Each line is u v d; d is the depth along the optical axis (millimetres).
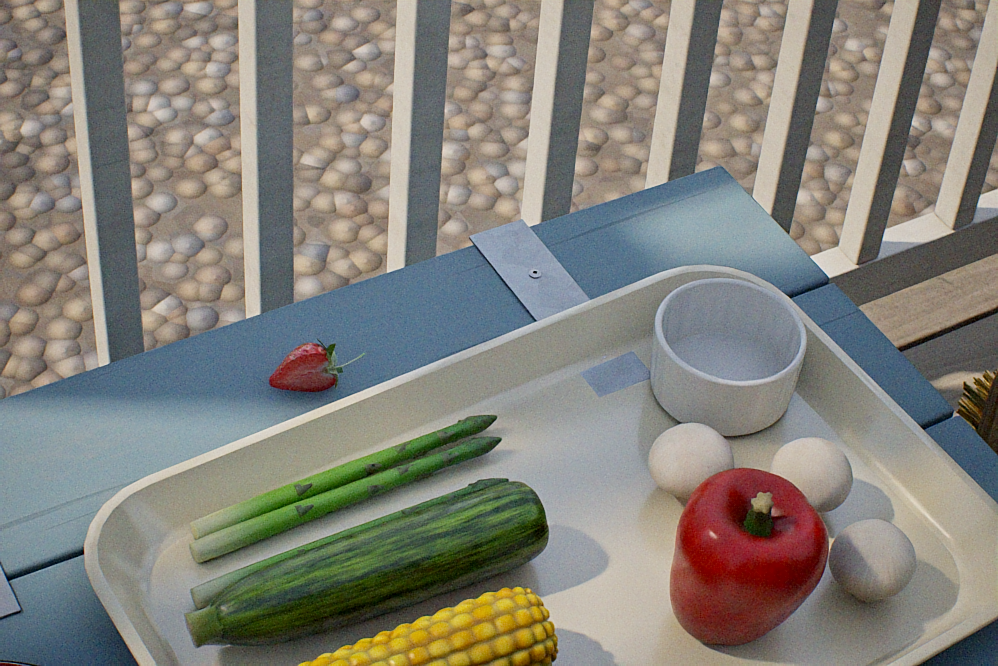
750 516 975
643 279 1178
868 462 1117
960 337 1980
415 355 1160
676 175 1610
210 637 961
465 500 1015
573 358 1156
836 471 1054
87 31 1213
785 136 1655
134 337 1408
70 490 1063
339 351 1158
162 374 1134
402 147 1442
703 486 986
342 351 1158
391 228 1510
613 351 1169
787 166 1681
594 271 1226
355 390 1135
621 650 1007
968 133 1816
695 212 1275
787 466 1058
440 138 1441
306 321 1175
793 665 1006
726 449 1065
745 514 981
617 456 1108
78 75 1243
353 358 1154
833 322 1206
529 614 959
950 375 1938
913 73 1689
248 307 1483
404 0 1359
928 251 1883
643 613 1026
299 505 1047
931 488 1088
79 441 1090
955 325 1998
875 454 1117
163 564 1027
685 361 1157
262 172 1370
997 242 1941
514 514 1009
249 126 1352
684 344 1168
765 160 1693
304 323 1173
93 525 1007
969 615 1018
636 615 1025
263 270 1433
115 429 1099
